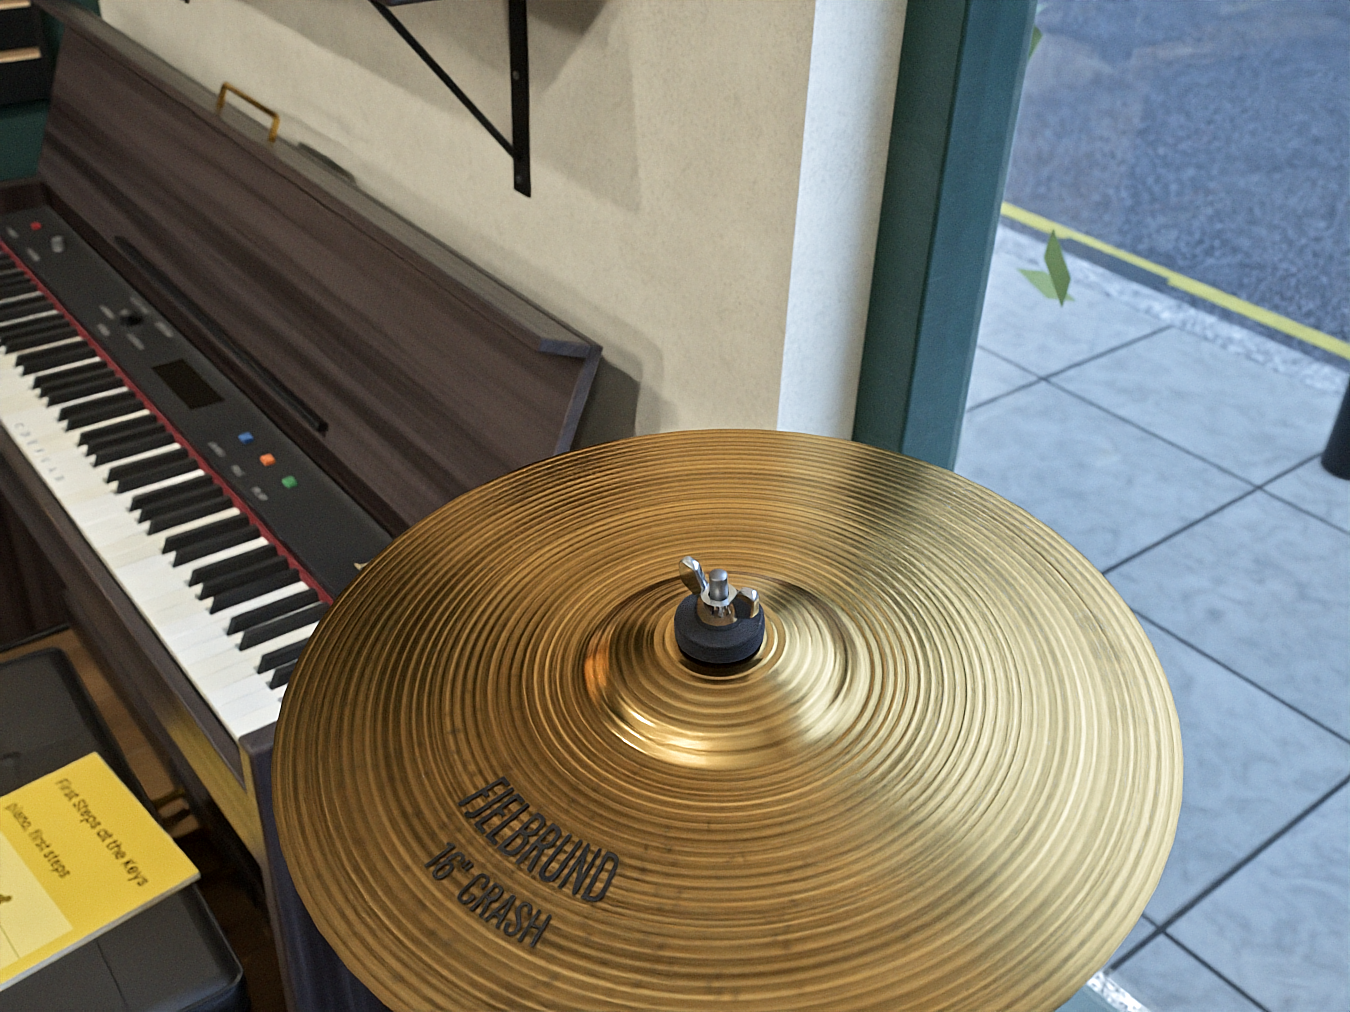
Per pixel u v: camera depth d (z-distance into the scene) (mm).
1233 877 2125
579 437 1419
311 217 1511
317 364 1497
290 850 574
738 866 545
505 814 571
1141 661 638
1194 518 2957
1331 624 2667
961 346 1160
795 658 607
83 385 1701
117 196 1878
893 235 1101
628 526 711
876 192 1094
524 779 583
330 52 1587
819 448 772
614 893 540
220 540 1444
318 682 646
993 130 1054
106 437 1603
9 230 2040
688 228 1161
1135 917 535
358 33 1517
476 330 1294
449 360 1324
